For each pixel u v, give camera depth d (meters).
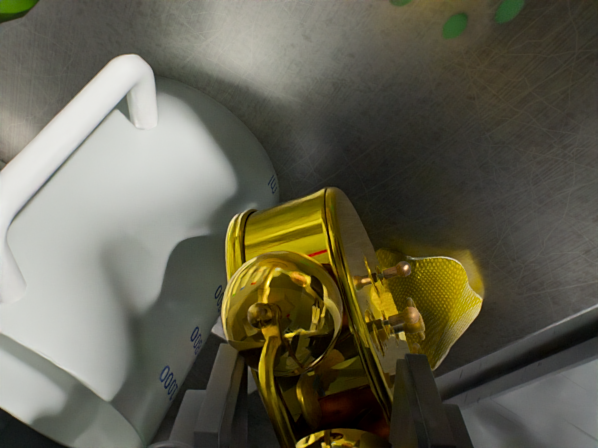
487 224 0.284
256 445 0.634
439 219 0.294
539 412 0.423
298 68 0.260
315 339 0.153
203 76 0.285
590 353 0.363
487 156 0.256
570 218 0.263
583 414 0.404
